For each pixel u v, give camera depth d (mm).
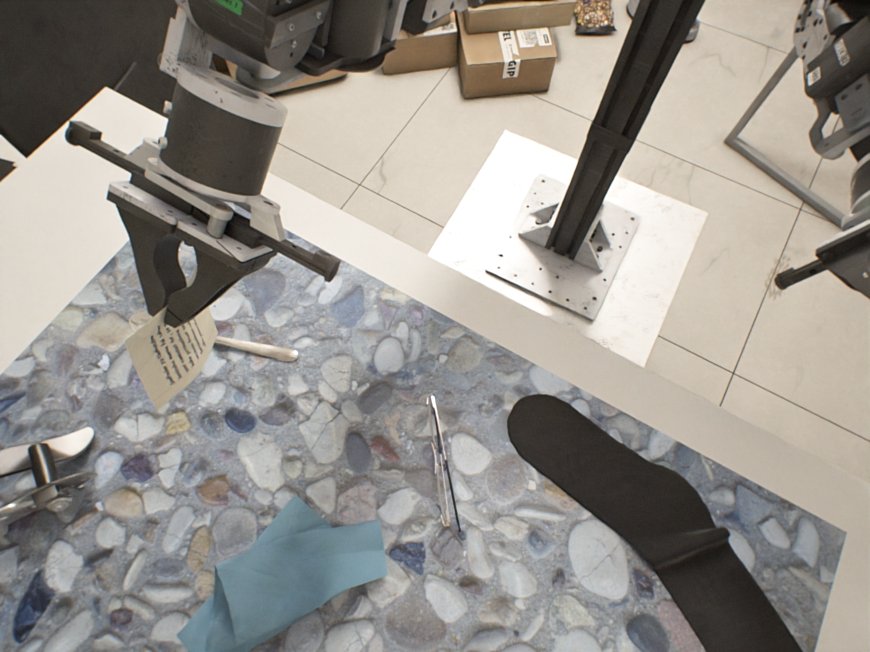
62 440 554
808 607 522
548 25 1706
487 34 1703
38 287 654
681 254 1018
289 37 271
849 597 526
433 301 646
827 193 1634
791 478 567
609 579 530
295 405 597
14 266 664
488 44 1687
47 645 511
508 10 1640
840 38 495
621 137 706
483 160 1687
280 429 587
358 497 560
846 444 1351
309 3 273
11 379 609
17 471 519
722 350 1445
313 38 324
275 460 574
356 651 508
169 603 524
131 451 578
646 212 1054
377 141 1716
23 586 530
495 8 1634
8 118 750
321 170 1673
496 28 1693
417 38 1707
